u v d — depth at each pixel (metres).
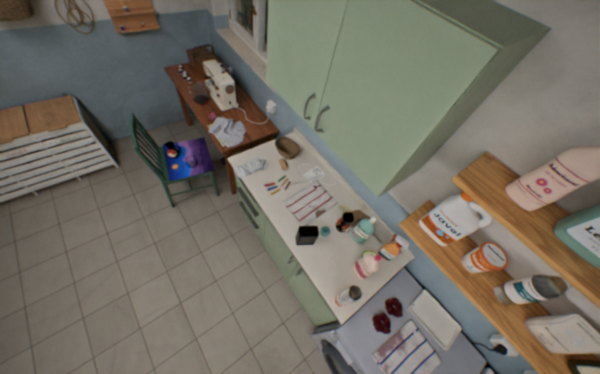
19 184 2.069
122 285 1.935
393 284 1.423
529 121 0.751
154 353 1.730
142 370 1.669
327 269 1.363
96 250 2.049
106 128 2.569
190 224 2.303
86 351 1.679
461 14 0.581
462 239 1.072
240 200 2.142
